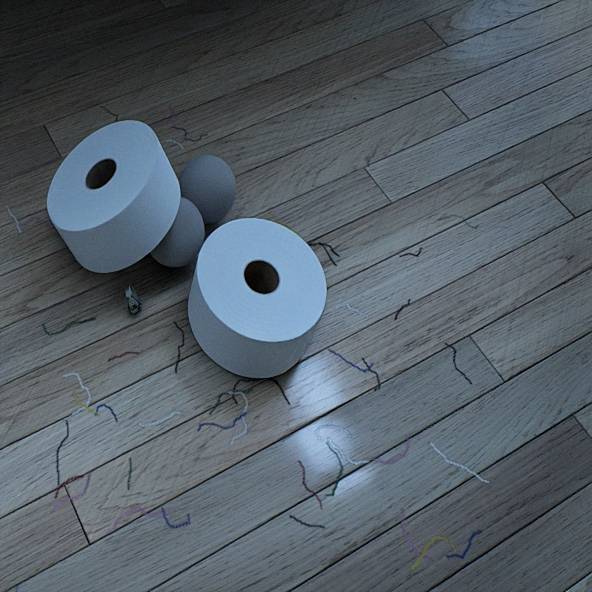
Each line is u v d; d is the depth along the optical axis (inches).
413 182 39.19
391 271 36.28
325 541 29.55
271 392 32.72
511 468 31.45
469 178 39.51
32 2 45.14
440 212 38.26
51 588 28.21
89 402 32.11
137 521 29.62
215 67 42.94
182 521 29.70
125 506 29.90
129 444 31.24
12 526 29.33
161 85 42.02
